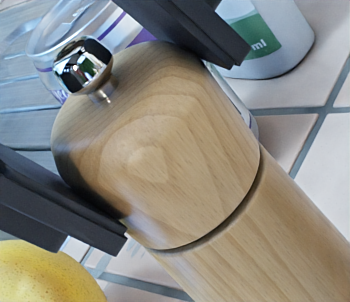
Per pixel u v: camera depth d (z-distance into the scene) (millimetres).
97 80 149
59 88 285
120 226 152
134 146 143
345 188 285
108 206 155
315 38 380
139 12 157
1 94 666
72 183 154
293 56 365
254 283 169
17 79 661
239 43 153
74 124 156
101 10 269
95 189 150
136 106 144
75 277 265
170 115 144
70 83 149
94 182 148
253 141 166
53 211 138
